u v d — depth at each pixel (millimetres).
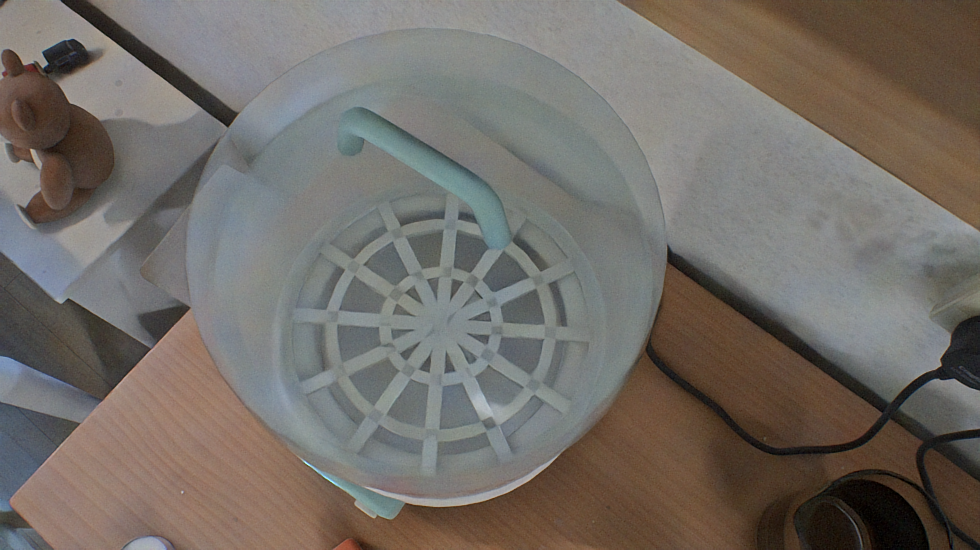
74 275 1092
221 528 547
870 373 599
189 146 1170
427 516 554
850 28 128
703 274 652
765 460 576
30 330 1508
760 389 595
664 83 484
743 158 491
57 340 1503
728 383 596
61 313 1523
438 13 597
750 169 496
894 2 131
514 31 548
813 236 508
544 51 543
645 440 578
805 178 467
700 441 579
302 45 839
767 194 505
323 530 549
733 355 604
